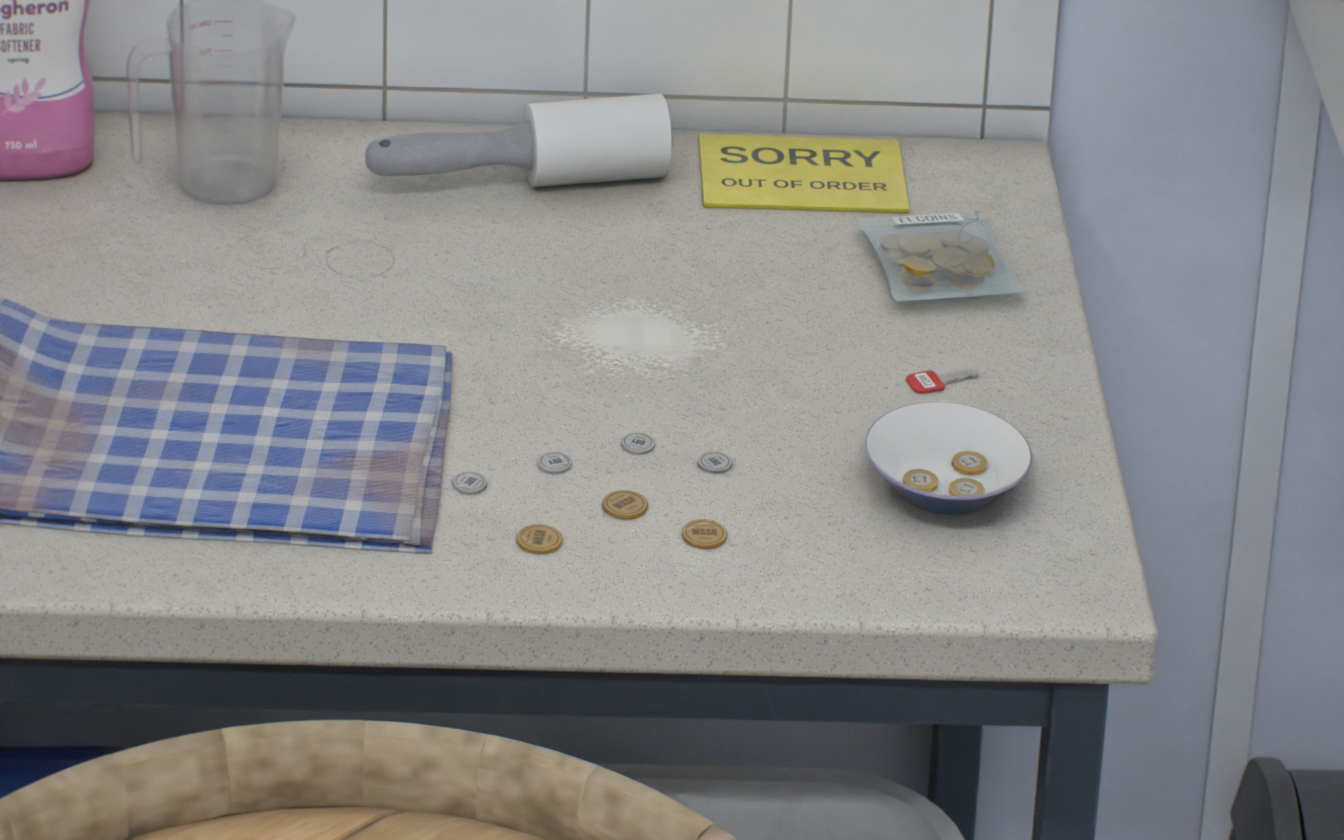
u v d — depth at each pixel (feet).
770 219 9.525
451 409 8.751
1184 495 10.399
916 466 8.599
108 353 8.837
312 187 9.544
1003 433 8.640
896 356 9.030
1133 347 10.217
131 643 8.103
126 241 9.287
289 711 10.573
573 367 8.922
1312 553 10.483
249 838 7.678
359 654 8.132
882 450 8.583
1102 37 9.864
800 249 9.412
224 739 7.745
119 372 8.770
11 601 8.071
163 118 9.793
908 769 10.712
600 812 7.674
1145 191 10.039
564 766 7.723
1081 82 9.911
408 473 8.479
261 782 7.742
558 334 9.033
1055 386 8.957
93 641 8.098
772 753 10.677
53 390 8.686
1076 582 8.313
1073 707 8.366
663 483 8.548
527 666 8.159
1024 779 10.738
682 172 9.696
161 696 8.303
